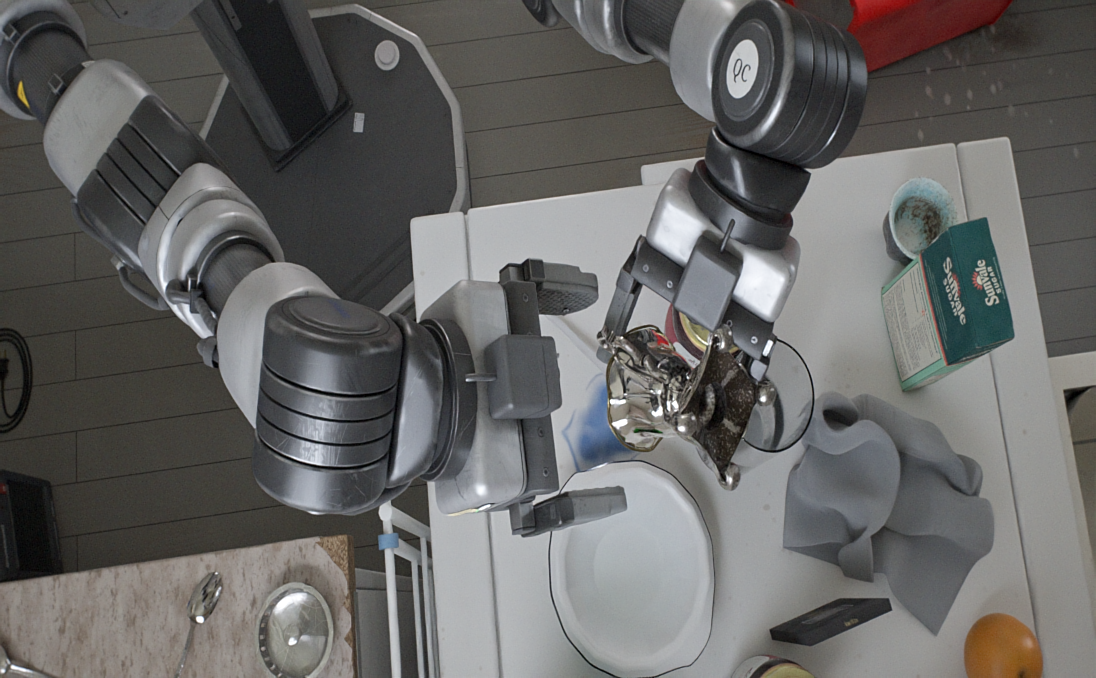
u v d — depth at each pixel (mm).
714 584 887
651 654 875
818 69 506
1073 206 1963
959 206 989
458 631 917
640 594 916
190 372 1890
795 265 554
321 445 423
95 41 2002
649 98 1993
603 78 1999
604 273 974
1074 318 1925
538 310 513
